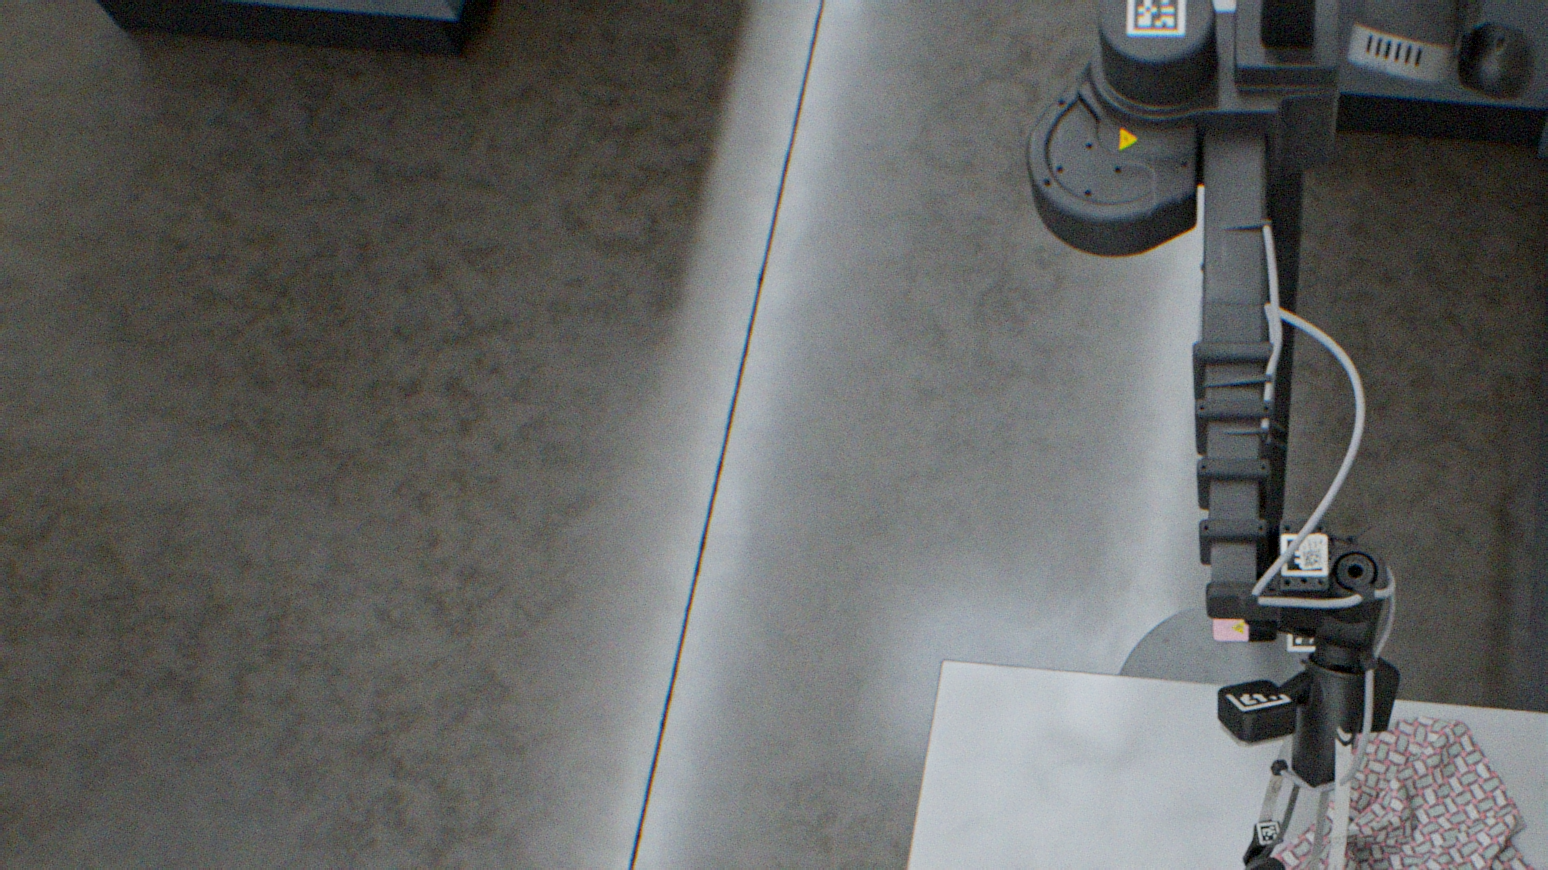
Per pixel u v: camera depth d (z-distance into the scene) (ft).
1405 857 4.491
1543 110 7.788
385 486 7.393
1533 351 7.666
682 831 6.891
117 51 8.145
